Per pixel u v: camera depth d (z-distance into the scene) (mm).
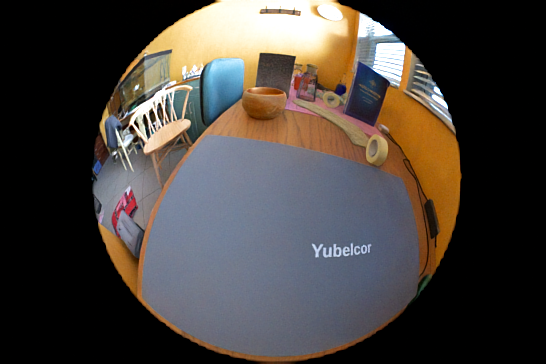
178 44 468
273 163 138
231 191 111
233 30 551
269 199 111
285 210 106
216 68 257
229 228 90
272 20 466
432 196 155
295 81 451
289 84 291
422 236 99
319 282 68
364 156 217
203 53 743
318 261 80
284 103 224
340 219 104
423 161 217
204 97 303
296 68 478
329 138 233
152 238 63
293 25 512
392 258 73
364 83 257
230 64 329
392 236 91
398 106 327
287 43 721
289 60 234
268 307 53
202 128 1131
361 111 337
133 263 171
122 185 716
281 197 113
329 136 239
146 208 715
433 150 152
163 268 50
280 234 92
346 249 86
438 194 123
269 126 230
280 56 224
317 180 131
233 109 274
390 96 368
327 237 93
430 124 142
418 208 147
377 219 106
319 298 58
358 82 263
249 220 97
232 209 100
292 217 102
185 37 417
